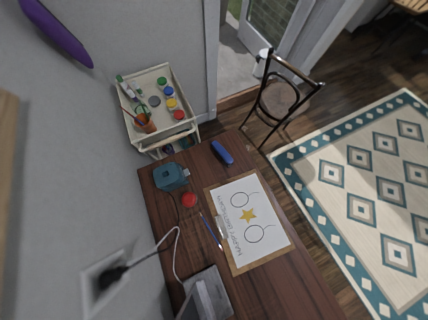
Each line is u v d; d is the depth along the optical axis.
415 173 1.288
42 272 0.197
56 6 0.478
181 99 0.743
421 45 1.919
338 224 1.156
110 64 0.699
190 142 1.003
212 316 0.389
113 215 0.373
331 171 1.319
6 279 0.165
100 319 0.241
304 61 1.365
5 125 0.212
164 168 0.461
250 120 1.560
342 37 2.033
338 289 1.009
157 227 0.529
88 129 0.421
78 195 0.299
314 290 0.448
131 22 0.595
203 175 0.597
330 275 1.039
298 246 0.493
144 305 0.347
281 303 0.439
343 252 1.085
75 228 0.265
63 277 0.217
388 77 1.727
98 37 0.592
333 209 1.199
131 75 0.710
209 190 0.568
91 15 0.529
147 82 0.775
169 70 0.767
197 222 0.531
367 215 1.174
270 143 1.449
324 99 1.634
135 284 0.347
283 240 0.496
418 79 1.700
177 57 0.812
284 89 1.122
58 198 0.258
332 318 0.423
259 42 1.732
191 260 0.488
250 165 0.607
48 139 0.287
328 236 1.127
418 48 1.899
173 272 0.477
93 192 0.341
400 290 0.993
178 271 0.478
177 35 0.712
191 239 0.511
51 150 0.283
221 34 2.148
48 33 0.364
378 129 1.465
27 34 0.348
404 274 1.025
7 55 0.278
